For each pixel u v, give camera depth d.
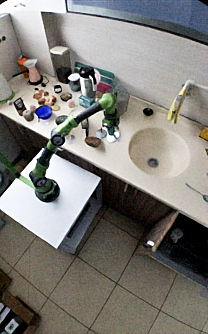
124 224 1.766
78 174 1.265
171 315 1.362
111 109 0.795
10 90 1.376
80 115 0.784
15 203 1.160
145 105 1.337
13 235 1.713
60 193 1.194
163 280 1.508
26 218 1.110
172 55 0.954
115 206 1.769
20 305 1.135
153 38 0.933
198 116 1.173
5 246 1.659
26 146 1.908
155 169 1.249
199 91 1.033
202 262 1.312
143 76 1.174
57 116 1.297
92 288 1.487
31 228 1.079
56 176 1.259
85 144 1.164
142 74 1.166
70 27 1.146
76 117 0.788
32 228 1.079
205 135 1.148
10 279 1.486
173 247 1.381
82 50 1.262
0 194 1.596
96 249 1.652
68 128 0.806
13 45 1.350
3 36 1.224
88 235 1.716
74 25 1.118
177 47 0.902
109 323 1.346
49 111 1.312
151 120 1.268
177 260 1.331
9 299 1.168
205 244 1.414
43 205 1.153
